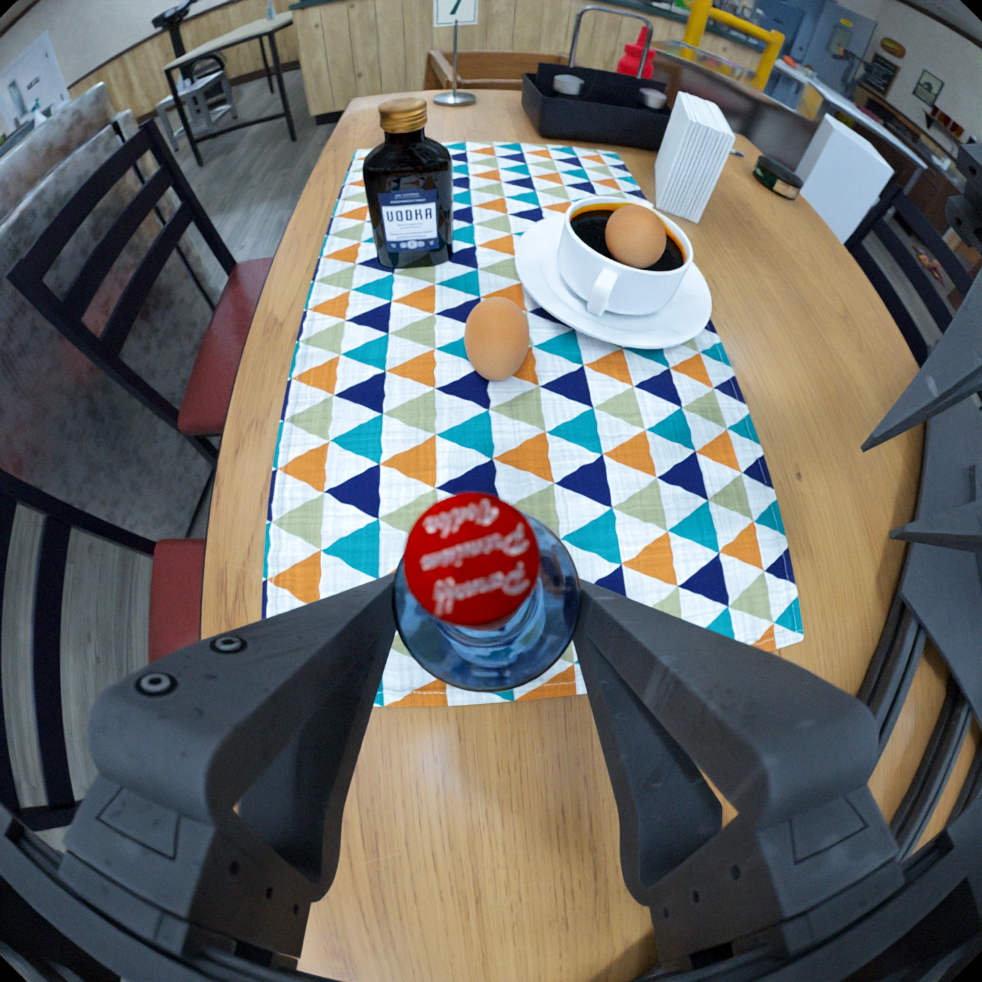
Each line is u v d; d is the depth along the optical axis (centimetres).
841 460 27.6
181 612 46.6
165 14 83.0
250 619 21.6
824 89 136.2
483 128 43.8
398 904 15.9
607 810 18.7
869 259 59.1
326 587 22.5
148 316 63.3
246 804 5.4
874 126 122.3
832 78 197.5
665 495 25.5
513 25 137.1
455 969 13.9
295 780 5.9
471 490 25.1
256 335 29.0
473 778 19.3
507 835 18.0
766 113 64.9
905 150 125.8
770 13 286.7
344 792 6.4
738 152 48.4
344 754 6.5
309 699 5.3
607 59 155.6
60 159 27.2
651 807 5.7
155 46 165.4
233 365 61.0
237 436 25.8
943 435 25.7
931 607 19.5
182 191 50.1
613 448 26.5
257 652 5.3
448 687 21.0
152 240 56.3
